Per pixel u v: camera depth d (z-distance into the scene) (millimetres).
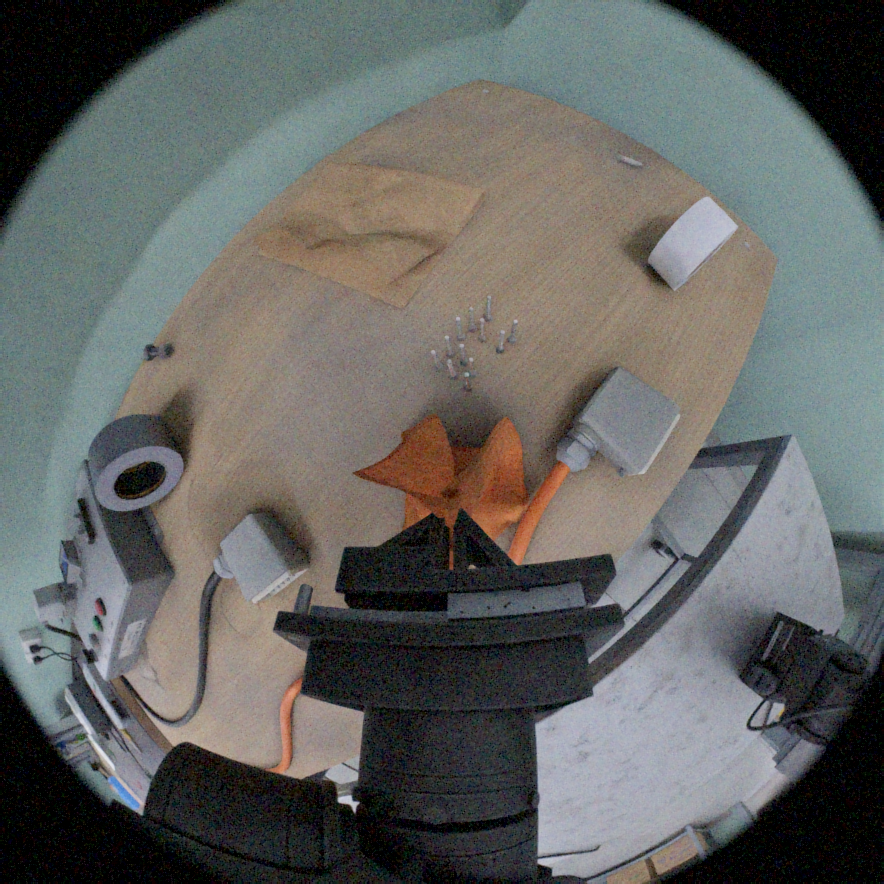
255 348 324
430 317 300
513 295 293
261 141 267
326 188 325
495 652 74
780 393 506
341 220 323
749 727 134
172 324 354
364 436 296
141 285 290
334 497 295
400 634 77
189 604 307
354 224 319
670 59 128
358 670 72
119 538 259
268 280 333
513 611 82
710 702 197
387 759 55
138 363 370
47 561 290
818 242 182
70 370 244
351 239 271
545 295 289
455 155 323
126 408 356
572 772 211
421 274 304
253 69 149
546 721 227
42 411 216
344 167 316
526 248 296
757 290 255
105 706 280
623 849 619
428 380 294
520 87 391
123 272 248
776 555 208
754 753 612
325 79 231
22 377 156
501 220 303
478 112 332
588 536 263
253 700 284
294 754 270
